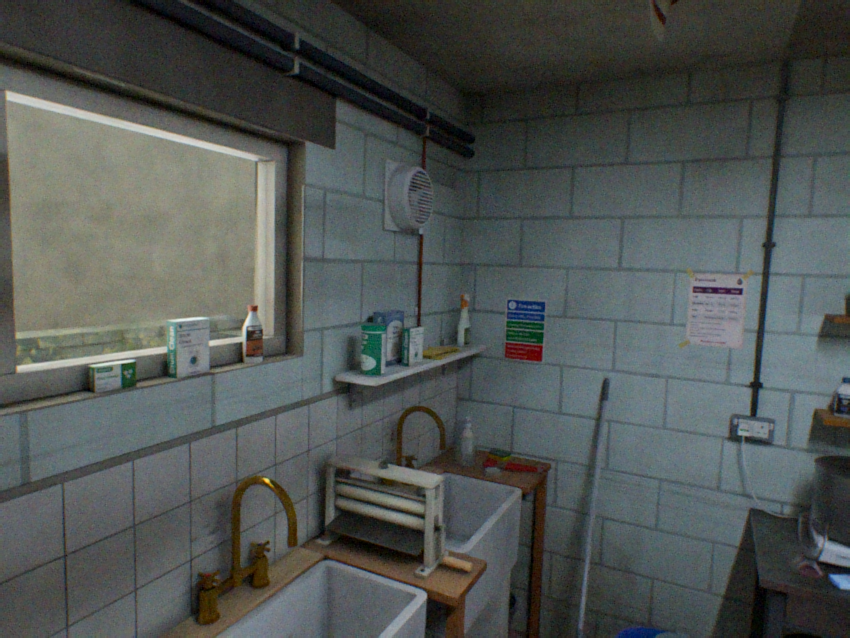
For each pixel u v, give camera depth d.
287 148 1.730
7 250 1.069
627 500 2.514
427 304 2.501
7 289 1.074
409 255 2.325
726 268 2.273
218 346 1.542
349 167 1.911
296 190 1.726
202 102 1.355
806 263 2.149
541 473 2.512
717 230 2.278
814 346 2.157
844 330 2.110
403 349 2.079
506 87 2.546
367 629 1.661
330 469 1.820
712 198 2.278
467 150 2.645
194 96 1.334
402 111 2.191
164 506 1.336
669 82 2.319
